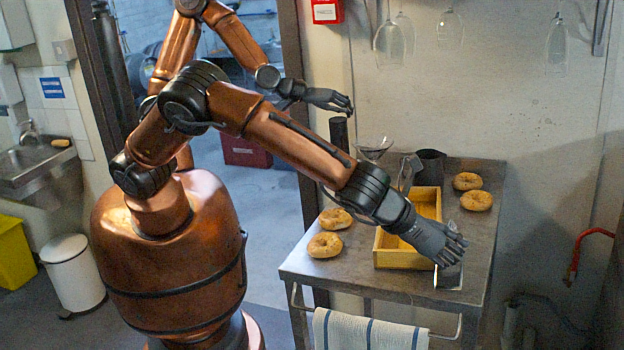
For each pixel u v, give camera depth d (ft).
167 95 2.326
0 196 6.436
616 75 3.805
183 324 3.980
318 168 2.361
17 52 6.666
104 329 7.514
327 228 4.102
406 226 2.535
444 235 2.644
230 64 20.665
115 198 3.953
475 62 4.253
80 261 7.561
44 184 6.594
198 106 2.319
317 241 3.858
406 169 4.984
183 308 3.886
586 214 4.458
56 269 7.397
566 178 4.392
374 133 4.994
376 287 3.413
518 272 5.063
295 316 3.936
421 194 4.304
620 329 3.614
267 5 18.635
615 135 4.029
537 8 3.828
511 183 4.643
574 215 4.522
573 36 3.811
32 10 6.150
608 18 3.634
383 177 2.414
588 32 3.747
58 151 6.869
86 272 7.693
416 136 4.823
